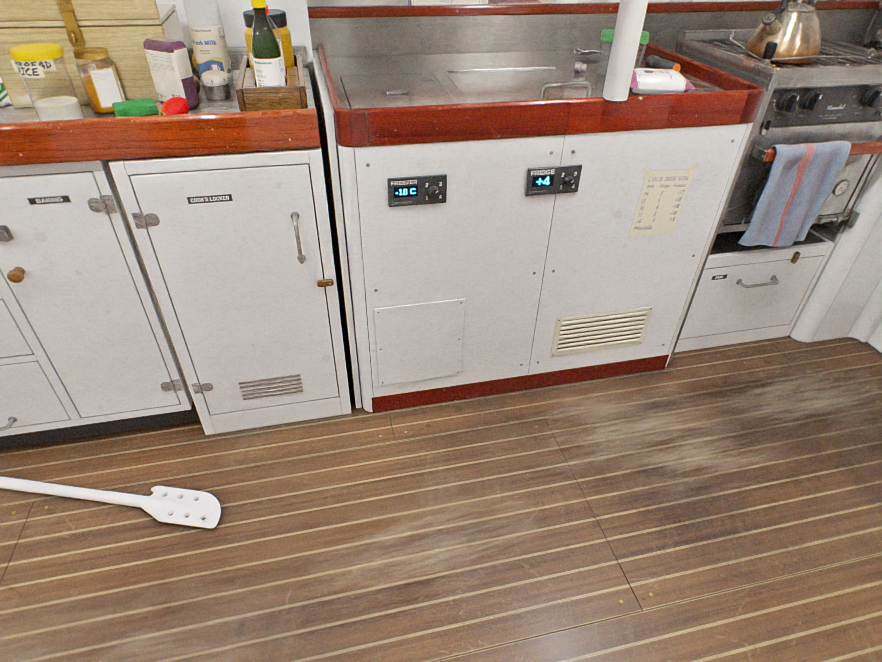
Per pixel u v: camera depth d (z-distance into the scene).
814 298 2.082
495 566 1.424
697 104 1.427
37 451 1.689
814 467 1.695
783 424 1.834
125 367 1.558
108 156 1.203
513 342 1.794
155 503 1.520
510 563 1.431
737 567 1.434
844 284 2.020
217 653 1.248
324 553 1.443
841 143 1.631
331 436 1.758
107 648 1.252
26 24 1.247
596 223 1.585
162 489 1.560
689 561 1.445
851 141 1.710
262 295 1.495
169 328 1.492
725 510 1.569
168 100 1.241
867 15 2.160
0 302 1.365
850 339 2.204
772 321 2.137
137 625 1.293
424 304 1.615
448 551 1.454
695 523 1.534
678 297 1.839
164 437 1.742
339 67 1.723
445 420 1.821
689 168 1.542
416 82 1.599
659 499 1.594
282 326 1.569
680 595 1.373
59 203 1.257
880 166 1.777
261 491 1.590
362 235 1.442
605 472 1.666
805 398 1.934
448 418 1.828
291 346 1.618
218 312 1.496
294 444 1.729
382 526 1.509
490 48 1.922
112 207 1.287
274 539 1.472
